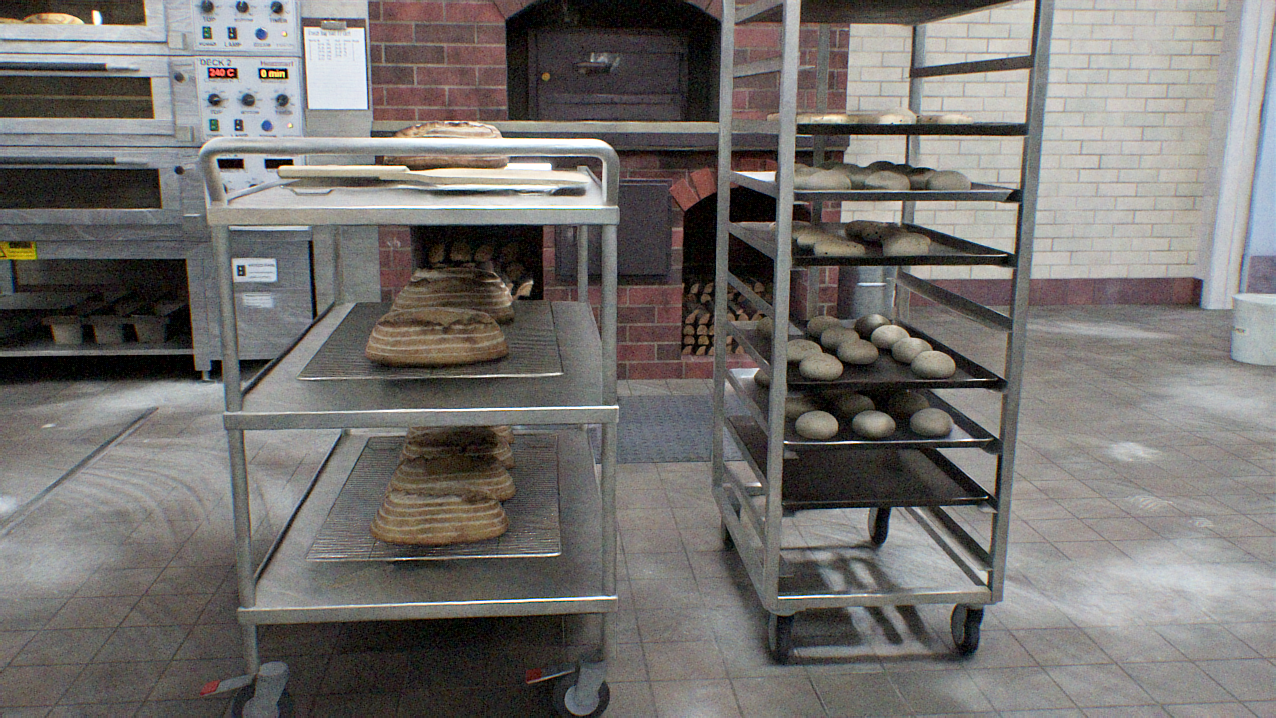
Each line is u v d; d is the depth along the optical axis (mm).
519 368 2027
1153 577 2550
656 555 2651
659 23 4376
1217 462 3395
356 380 1929
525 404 1780
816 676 2090
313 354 2037
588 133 4092
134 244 4098
